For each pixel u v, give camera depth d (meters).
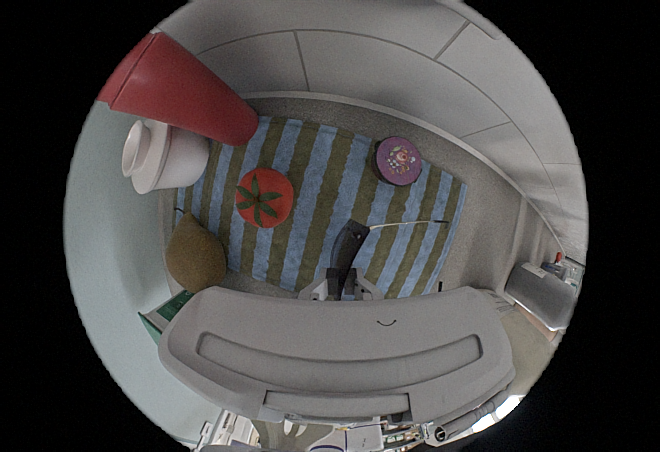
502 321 0.096
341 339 0.061
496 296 0.158
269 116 0.156
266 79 0.118
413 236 0.175
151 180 0.086
